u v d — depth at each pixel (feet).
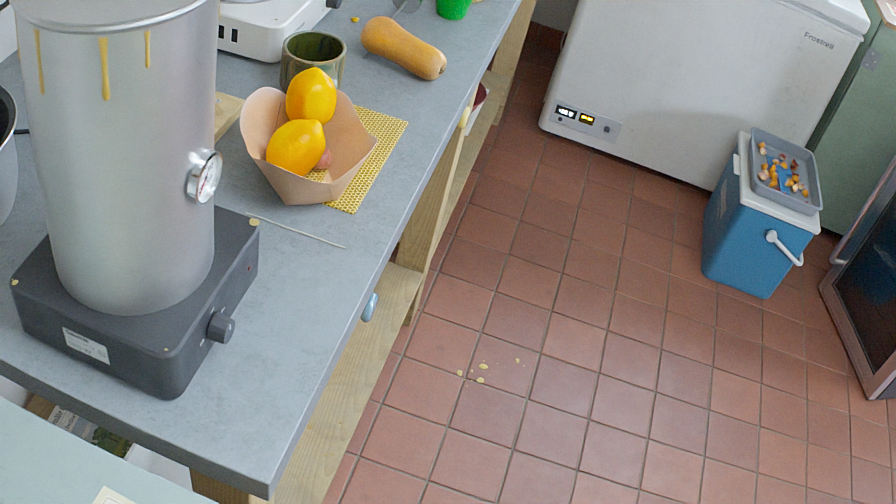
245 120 2.917
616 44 7.562
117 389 2.257
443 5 4.086
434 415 5.935
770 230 6.925
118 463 2.090
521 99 9.109
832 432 6.494
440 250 7.149
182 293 2.218
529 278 7.118
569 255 7.426
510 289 6.980
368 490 5.392
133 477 2.072
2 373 2.293
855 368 7.046
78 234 1.923
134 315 2.163
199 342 2.273
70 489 1.993
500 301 6.863
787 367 6.957
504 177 8.038
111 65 1.557
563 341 6.680
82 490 2.002
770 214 6.814
